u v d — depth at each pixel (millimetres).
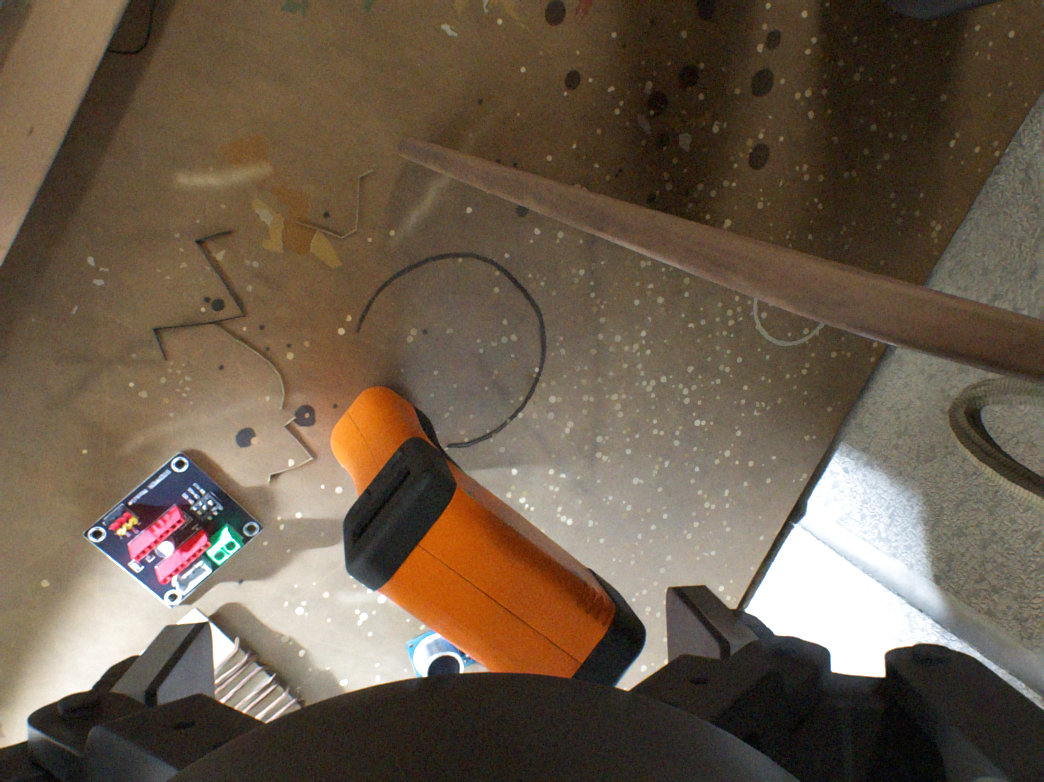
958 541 404
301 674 421
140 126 353
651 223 177
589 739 66
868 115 436
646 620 467
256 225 372
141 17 345
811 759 152
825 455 482
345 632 423
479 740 65
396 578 275
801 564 467
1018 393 237
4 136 322
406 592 276
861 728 150
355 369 396
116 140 352
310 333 387
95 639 392
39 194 349
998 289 439
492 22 379
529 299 410
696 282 431
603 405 433
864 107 434
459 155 291
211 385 381
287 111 365
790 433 465
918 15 404
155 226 362
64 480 374
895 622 413
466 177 281
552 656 286
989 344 130
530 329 414
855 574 439
